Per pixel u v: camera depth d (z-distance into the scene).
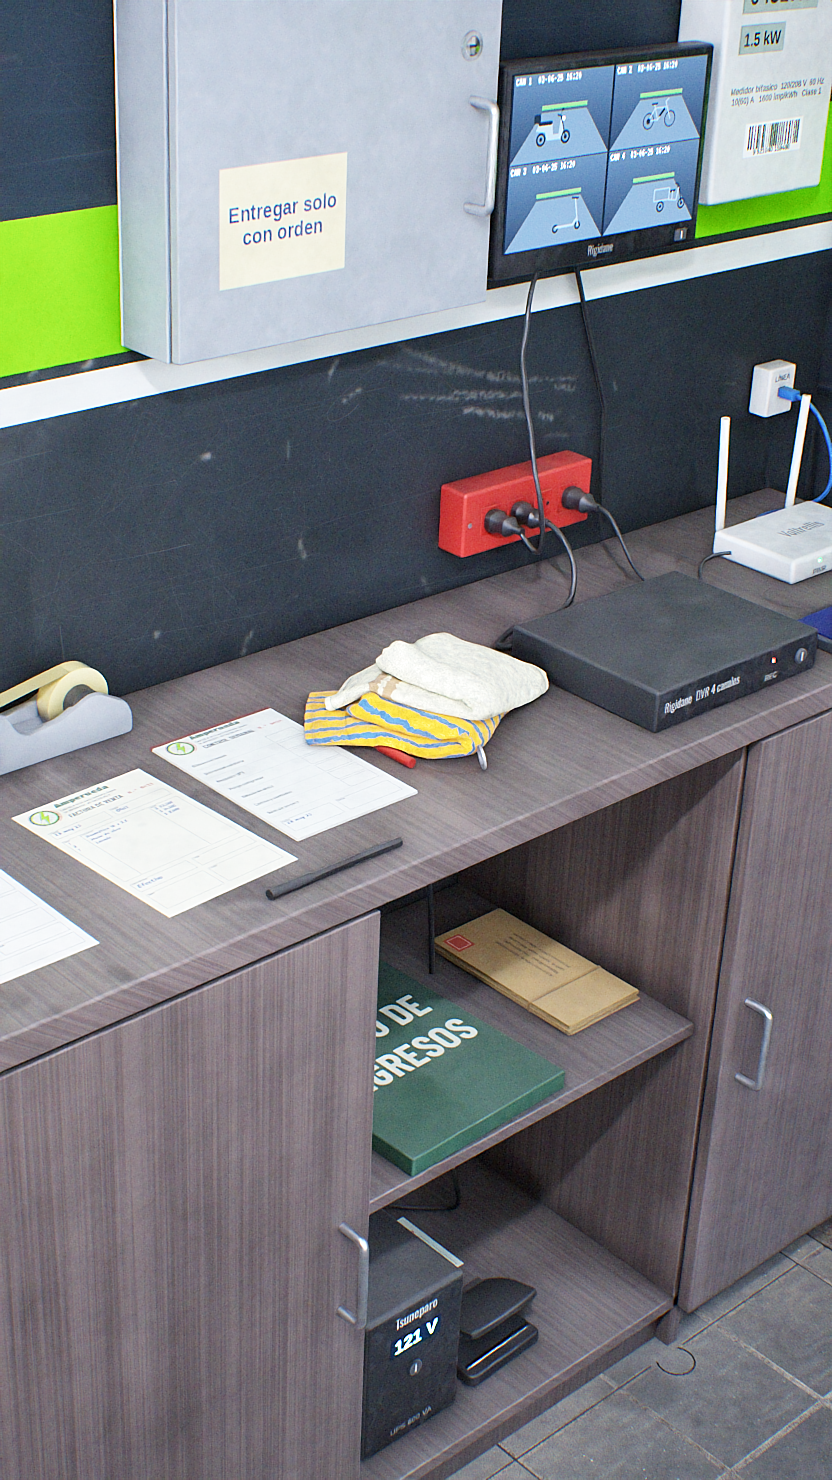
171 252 1.778
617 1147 2.415
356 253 1.909
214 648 2.091
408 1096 2.082
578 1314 2.383
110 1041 1.591
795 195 2.462
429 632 2.191
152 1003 1.607
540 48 2.094
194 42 1.704
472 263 2.015
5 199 1.740
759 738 2.061
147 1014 1.608
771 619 2.145
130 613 1.999
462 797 1.870
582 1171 2.477
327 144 1.839
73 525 1.913
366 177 1.883
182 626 2.051
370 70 1.841
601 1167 2.448
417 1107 2.067
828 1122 2.478
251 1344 1.856
